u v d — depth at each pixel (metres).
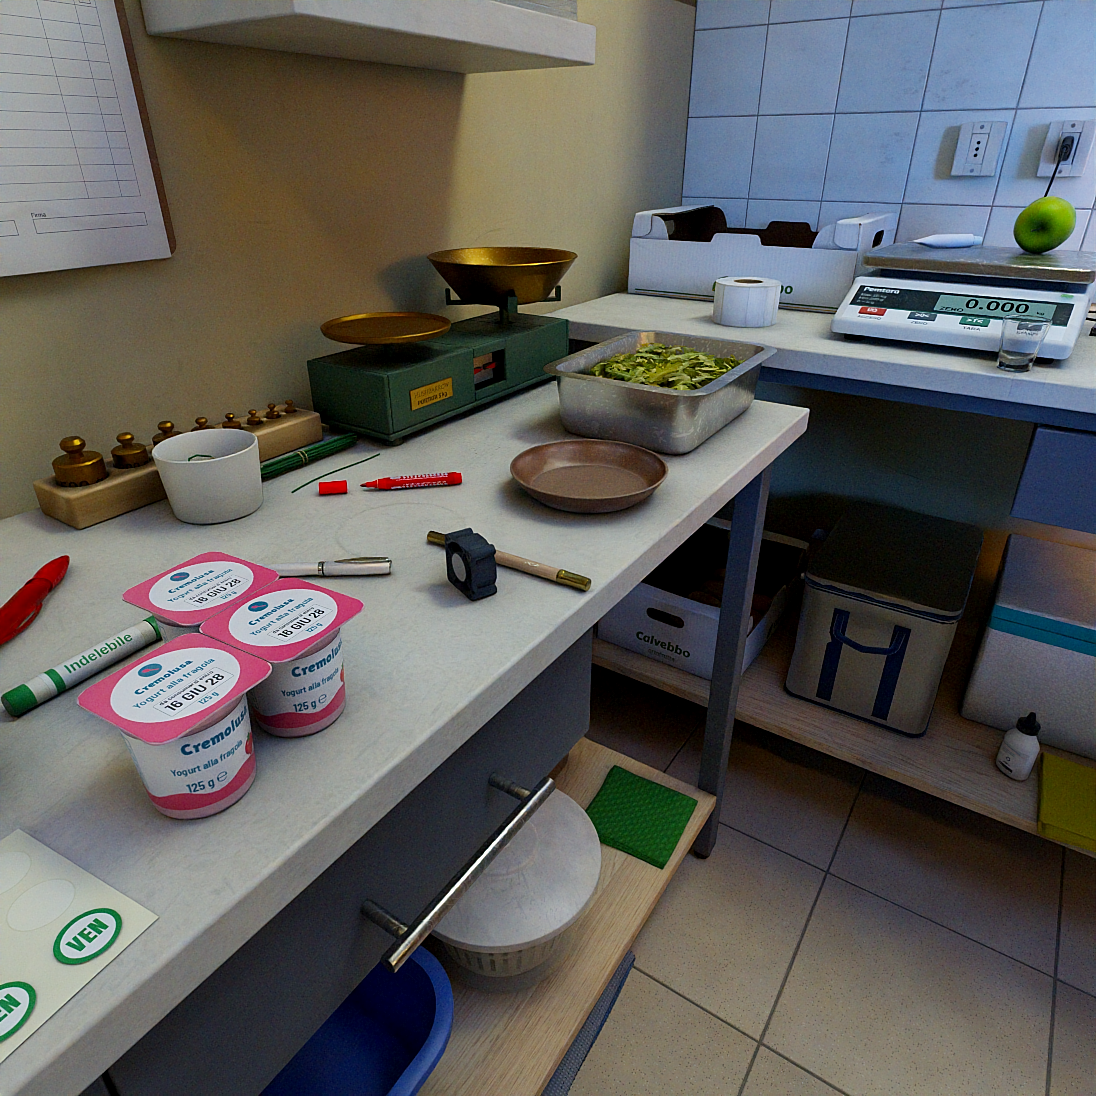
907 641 1.211
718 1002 1.080
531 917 0.862
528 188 1.186
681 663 1.439
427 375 0.827
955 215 1.368
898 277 1.074
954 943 1.160
